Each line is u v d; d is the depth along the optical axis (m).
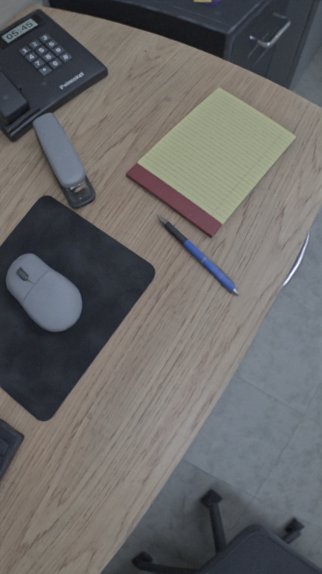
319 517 1.038
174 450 0.417
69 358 0.439
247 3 0.576
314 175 0.500
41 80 0.507
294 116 0.526
